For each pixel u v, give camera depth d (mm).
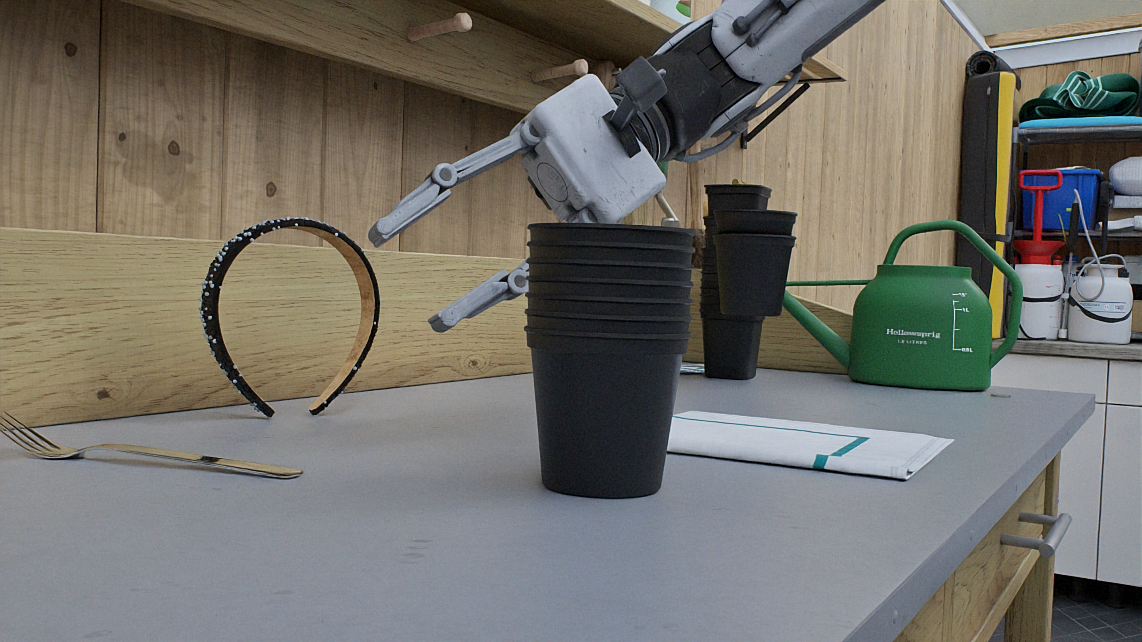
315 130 1032
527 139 736
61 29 798
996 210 3698
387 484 579
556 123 726
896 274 1279
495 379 1177
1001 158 3691
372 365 1019
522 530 487
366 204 1102
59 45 797
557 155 729
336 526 481
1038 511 1198
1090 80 3905
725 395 1103
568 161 729
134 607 358
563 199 753
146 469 595
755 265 1147
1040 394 1248
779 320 1460
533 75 1231
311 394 950
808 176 2341
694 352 1525
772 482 628
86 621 342
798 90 1933
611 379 551
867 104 2719
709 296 1285
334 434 745
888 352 1267
